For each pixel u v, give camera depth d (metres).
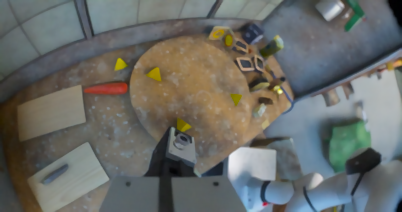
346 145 0.634
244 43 0.726
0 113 0.260
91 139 0.398
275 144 1.314
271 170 0.799
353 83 0.563
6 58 0.189
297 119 1.081
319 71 0.637
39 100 0.345
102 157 0.396
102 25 0.370
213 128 0.499
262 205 0.579
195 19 0.544
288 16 0.647
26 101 0.329
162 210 0.095
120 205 0.094
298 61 0.735
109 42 0.449
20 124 0.295
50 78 0.386
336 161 0.727
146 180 0.130
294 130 1.141
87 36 0.364
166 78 0.492
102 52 0.476
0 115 0.259
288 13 0.636
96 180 0.361
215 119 0.512
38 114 0.335
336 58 0.511
